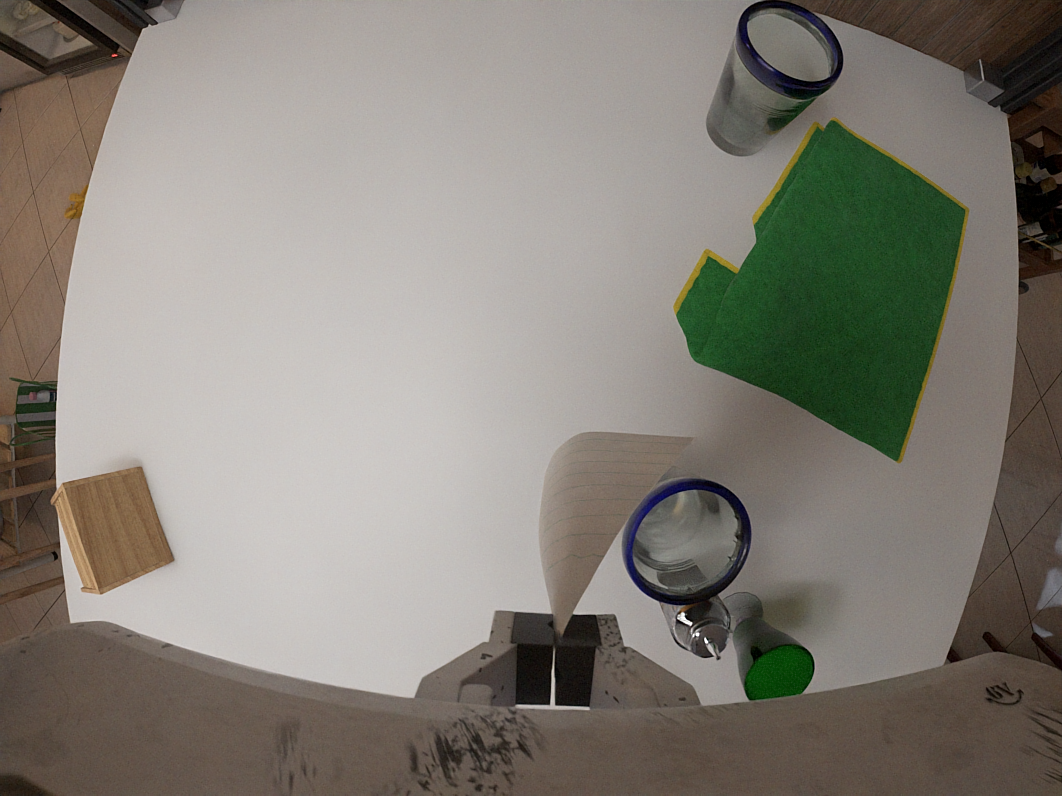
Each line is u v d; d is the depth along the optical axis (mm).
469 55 444
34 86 1450
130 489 457
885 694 59
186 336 476
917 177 414
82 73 1421
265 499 475
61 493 382
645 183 438
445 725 59
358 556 470
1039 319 1202
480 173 448
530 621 106
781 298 416
